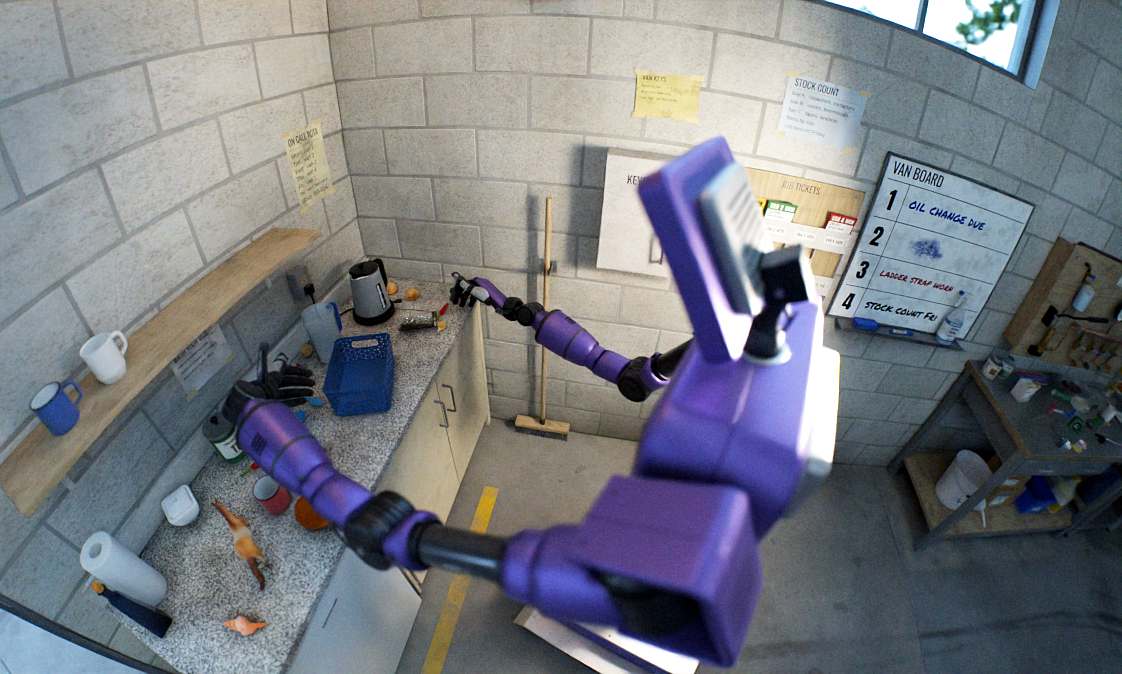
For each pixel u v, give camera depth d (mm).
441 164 1543
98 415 574
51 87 447
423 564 610
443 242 1758
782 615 1471
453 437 1761
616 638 1238
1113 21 529
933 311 1426
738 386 538
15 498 387
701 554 354
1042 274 1149
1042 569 1297
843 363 1708
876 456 2027
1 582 377
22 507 380
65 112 496
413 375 1401
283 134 1208
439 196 1630
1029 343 1243
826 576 1590
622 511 448
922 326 1481
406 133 1487
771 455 450
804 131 1196
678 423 499
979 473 1552
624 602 402
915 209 1218
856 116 1114
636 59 1193
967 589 1363
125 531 727
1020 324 1276
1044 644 981
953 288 1341
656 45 1152
